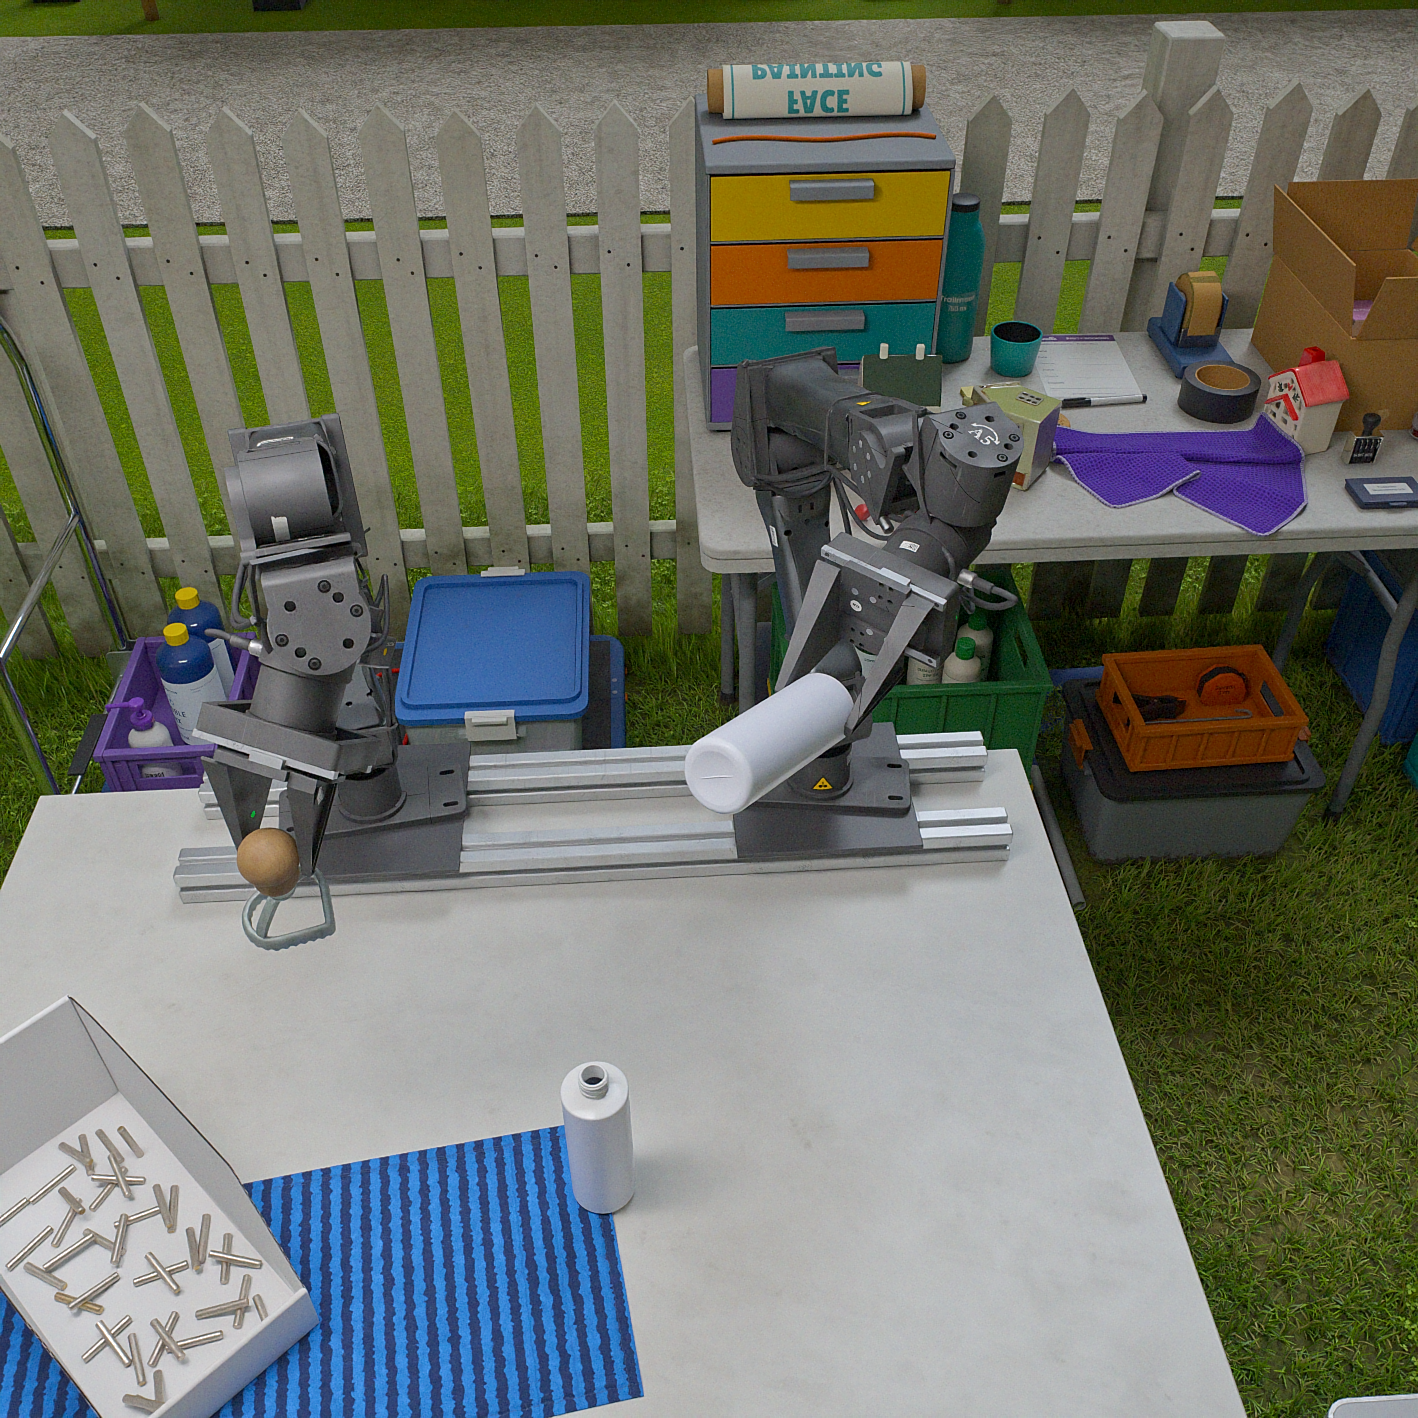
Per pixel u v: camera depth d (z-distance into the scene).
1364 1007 2.153
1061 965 1.325
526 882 1.400
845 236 1.865
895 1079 1.230
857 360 1.990
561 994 1.302
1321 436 1.996
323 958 1.335
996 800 1.494
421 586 2.339
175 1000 1.298
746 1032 1.269
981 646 2.283
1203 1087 2.044
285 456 0.873
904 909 1.379
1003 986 1.307
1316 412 1.962
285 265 2.258
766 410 1.246
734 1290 1.086
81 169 2.122
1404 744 2.593
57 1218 1.128
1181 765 2.267
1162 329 2.252
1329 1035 2.114
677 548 2.648
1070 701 2.412
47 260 2.211
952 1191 1.149
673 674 2.731
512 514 2.576
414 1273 1.095
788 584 1.312
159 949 1.344
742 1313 1.072
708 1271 1.097
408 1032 1.270
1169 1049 2.095
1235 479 1.929
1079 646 2.818
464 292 2.287
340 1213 1.134
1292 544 1.887
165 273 2.236
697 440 2.049
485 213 2.203
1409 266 2.192
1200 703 2.386
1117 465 1.965
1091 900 2.319
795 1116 1.202
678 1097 1.217
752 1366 1.041
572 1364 1.041
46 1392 1.027
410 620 2.281
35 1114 1.156
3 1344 1.054
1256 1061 2.079
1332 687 2.733
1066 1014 1.283
